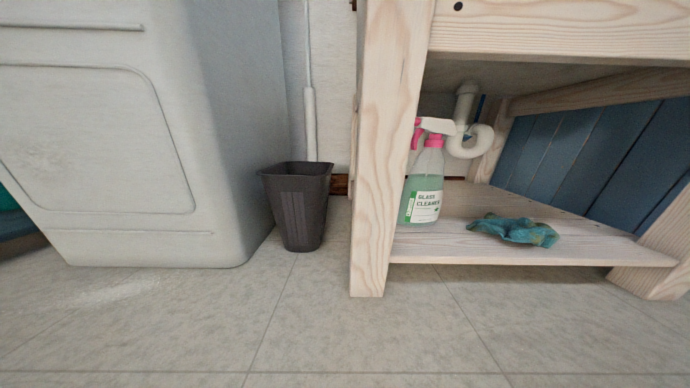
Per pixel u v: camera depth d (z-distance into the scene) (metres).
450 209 0.512
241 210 0.390
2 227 0.420
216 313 0.302
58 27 0.224
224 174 0.333
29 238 0.494
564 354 0.257
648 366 0.246
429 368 0.237
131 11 0.220
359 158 0.229
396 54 0.184
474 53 0.194
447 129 0.335
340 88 0.730
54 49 0.235
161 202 0.329
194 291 0.343
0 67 0.243
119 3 0.217
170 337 0.265
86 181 0.311
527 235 0.317
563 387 0.222
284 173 0.507
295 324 0.288
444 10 0.177
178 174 0.307
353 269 0.309
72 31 0.228
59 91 0.255
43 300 0.317
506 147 0.804
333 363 0.240
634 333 0.288
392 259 0.307
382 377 0.227
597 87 0.448
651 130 0.421
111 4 0.217
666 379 0.233
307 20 0.616
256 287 0.355
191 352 0.248
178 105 0.265
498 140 0.748
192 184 0.315
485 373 0.234
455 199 0.597
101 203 0.329
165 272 0.387
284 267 0.411
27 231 0.423
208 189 0.323
